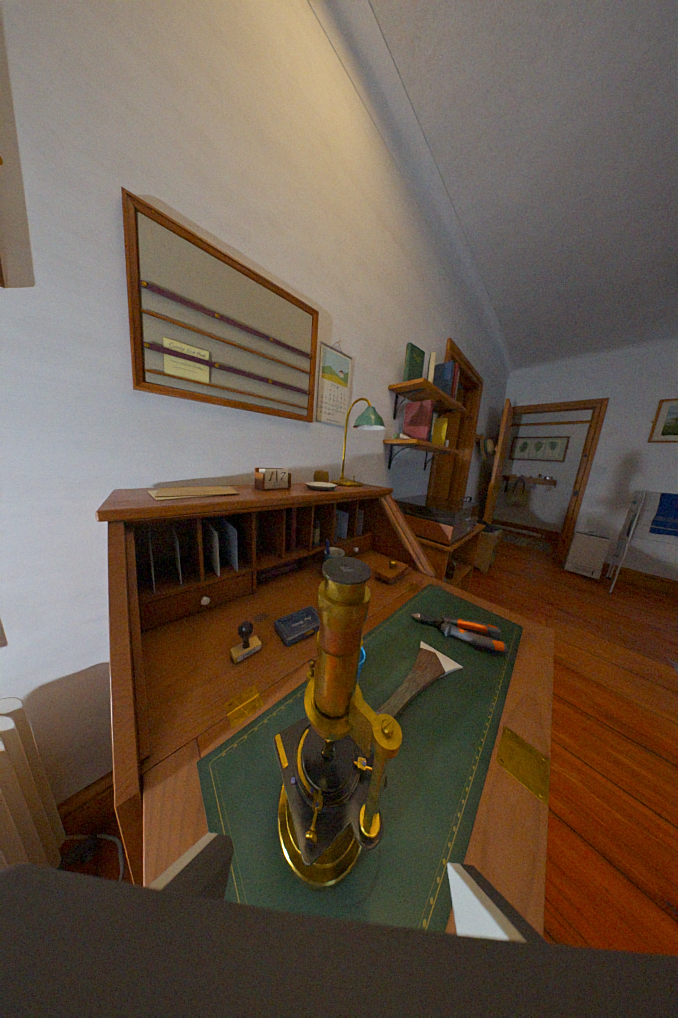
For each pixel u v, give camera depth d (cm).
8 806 36.3
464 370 176.4
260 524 71.7
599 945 44.5
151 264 45.0
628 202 97.8
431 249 116.0
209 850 5.0
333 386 86.2
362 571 15.8
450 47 64.2
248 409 64.6
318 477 76.4
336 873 17.0
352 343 89.6
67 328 40.0
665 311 159.2
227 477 66.1
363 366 96.4
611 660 122.5
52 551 43.9
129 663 25.4
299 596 57.0
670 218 101.8
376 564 78.2
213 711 29.2
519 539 347.9
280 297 65.0
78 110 35.7
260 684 33.5
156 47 39.9
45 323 38.1
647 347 199.7
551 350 228.8
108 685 54.3
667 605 181.1
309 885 16.6
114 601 27.7
